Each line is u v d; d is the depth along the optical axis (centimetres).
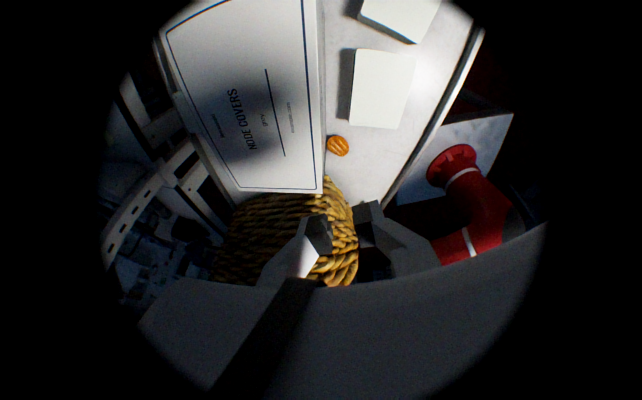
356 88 15.0
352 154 26.0
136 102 15.2
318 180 16.6
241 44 6.5
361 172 29.3
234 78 8.3
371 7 8.1
